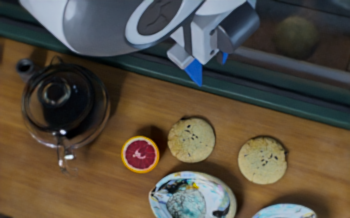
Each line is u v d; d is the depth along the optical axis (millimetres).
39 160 895
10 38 987
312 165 852
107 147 893
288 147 866
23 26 959
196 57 437
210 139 871
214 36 404
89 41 238
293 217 806
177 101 913
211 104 905
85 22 225
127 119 909
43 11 233
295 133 874
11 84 953
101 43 241
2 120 929
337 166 847
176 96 916
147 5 229
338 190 833
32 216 861
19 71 914
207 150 865
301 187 840
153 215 845
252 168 845
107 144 895
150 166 841
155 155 846
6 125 925
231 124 889
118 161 883
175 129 882
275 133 877
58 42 948
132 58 923
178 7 254
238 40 400
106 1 218
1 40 989
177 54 449
